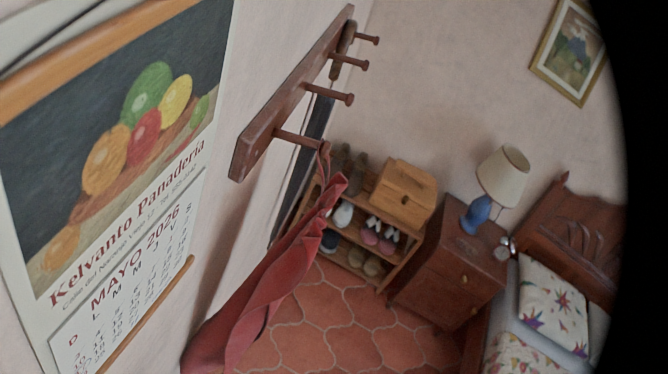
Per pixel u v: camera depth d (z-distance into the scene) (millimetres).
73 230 248
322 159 2219
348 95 594
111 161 248
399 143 1857
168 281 505
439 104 1600
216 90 340
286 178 1222
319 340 1933
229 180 557
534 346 1255
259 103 506
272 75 500
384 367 1814
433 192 1709
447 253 1561
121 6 183
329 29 709
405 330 1947
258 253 1660
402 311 2027
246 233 990
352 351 1885
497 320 1456
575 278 1369
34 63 152
